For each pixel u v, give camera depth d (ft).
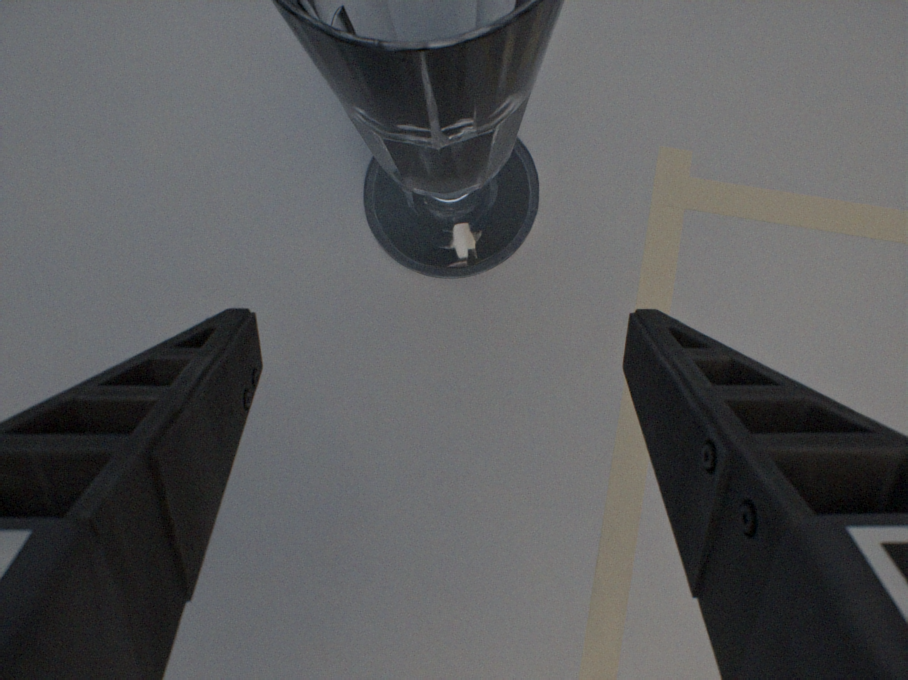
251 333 0.431
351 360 1.051
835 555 0.231
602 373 1.037
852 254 1.051
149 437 0.292
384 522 1.015
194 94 1.123
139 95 1.126
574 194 1.078
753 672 0.273
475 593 0.996
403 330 1.055
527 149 1.092
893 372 1.023
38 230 1.097
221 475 0.372
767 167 1.075
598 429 1.025
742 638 0.283
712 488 0.307
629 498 1.008
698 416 0.325
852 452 0.291
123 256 1.087
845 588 0.220
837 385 1.023
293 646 0.993
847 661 0.209
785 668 0.247
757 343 1.036
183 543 0.317
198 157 1.107
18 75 1.138
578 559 0.998
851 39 1.102
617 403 1.029
